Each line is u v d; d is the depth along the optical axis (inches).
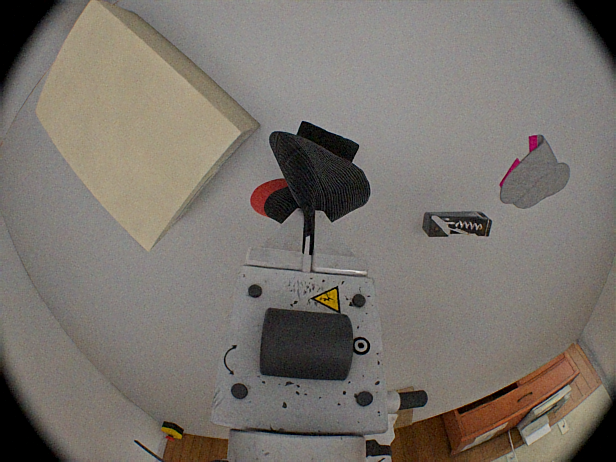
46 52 6.73
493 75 10.51
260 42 10.27
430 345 19.52
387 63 10.76
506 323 19.13
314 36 10.20
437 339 19.21
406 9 9.29
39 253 15.65
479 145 12.42
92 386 21.77
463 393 24.93
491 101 11.22
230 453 2.62
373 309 4.49
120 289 16.90
